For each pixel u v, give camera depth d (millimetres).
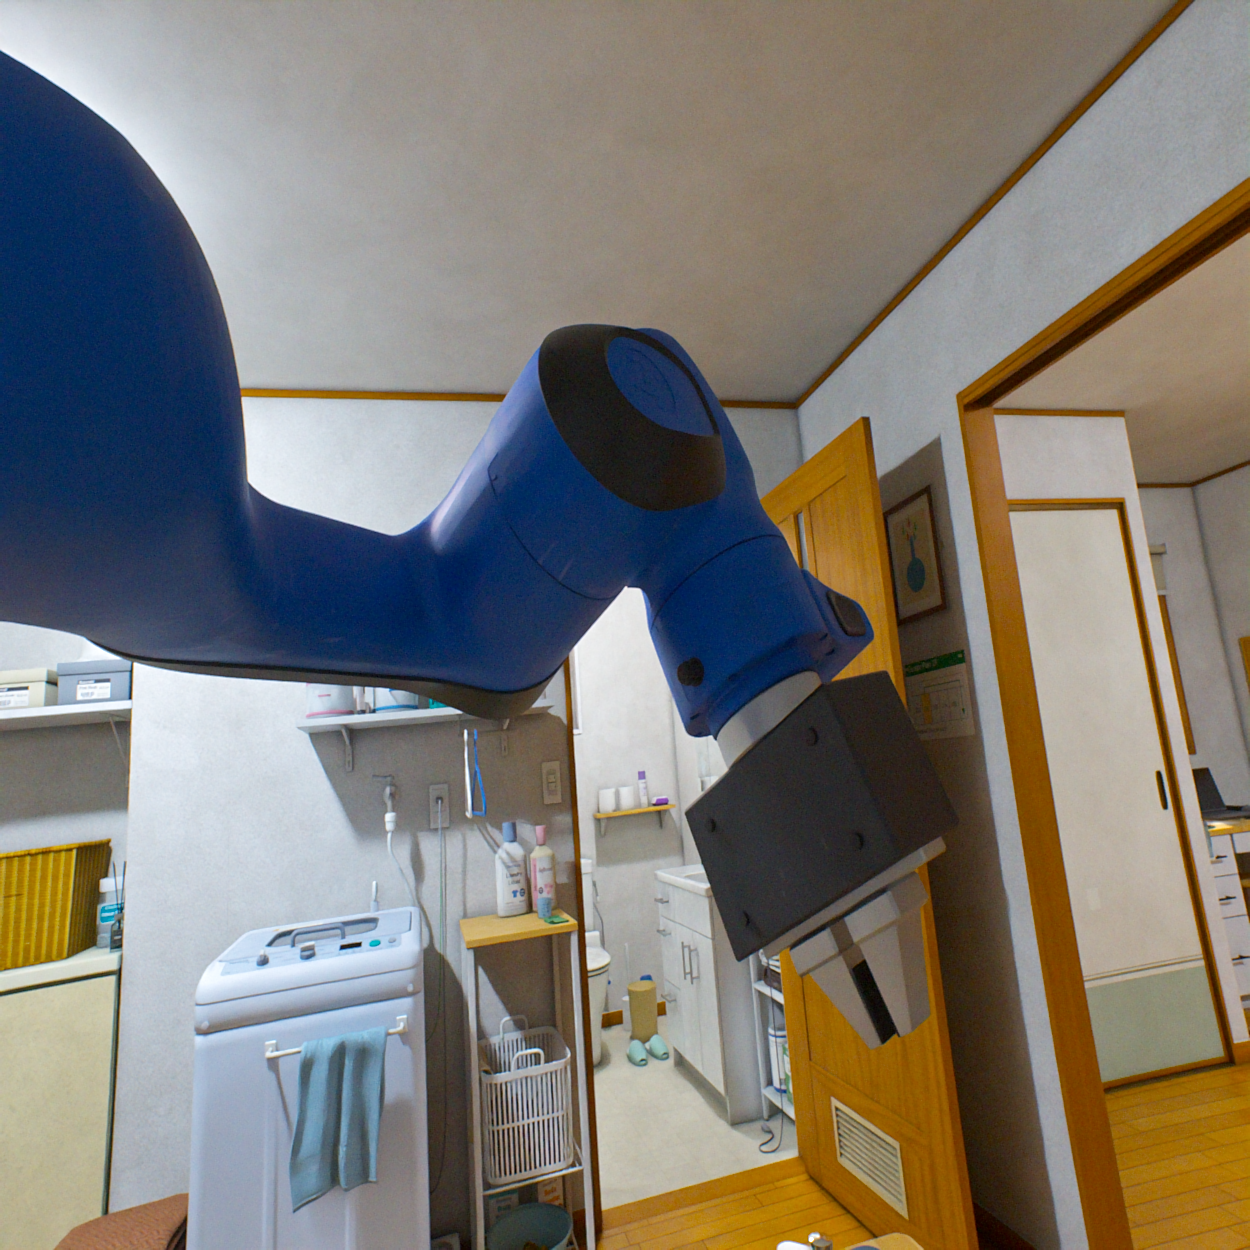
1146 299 1805
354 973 1905
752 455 3158
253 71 1531
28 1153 2146
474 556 347
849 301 2555
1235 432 4229
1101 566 3569
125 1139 2220
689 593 368
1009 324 2090
